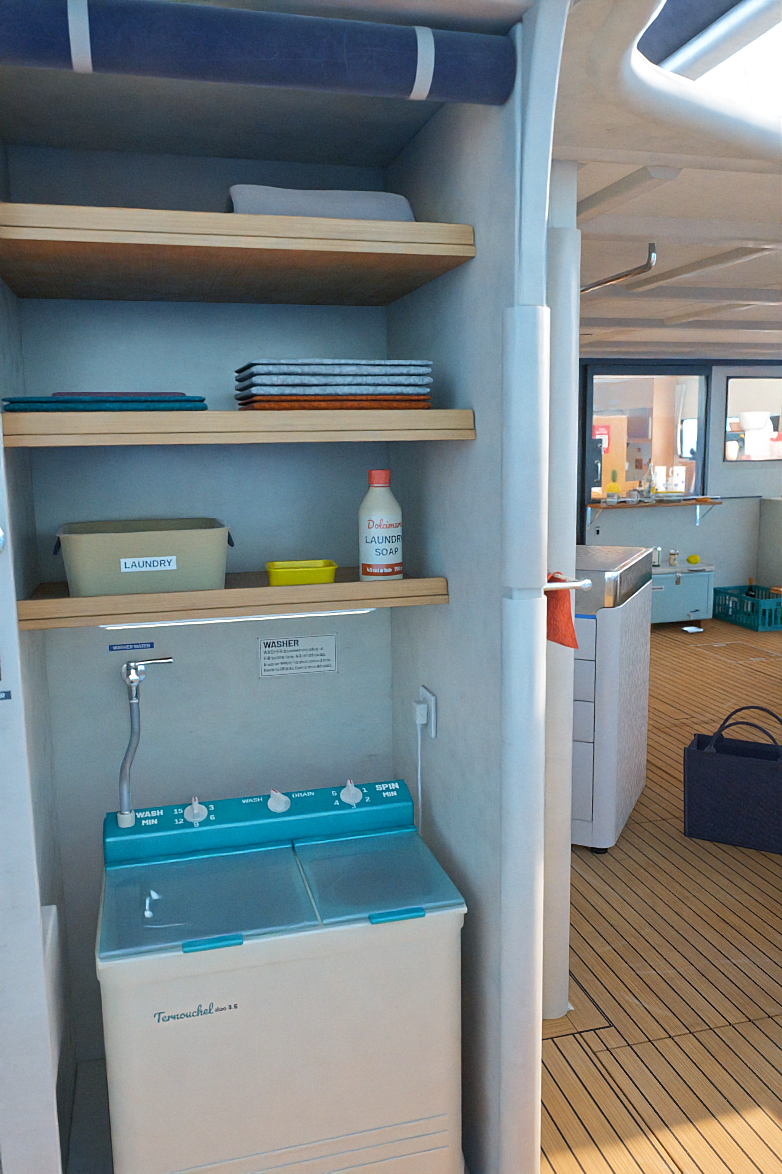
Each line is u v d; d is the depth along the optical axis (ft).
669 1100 6.664
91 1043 6.684
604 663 10.185
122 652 6.327
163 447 6.196
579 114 5.767
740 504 24.065
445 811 5.728
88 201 5.854
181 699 6.481
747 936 8.815
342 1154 4.896
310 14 3.983
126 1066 4.525
